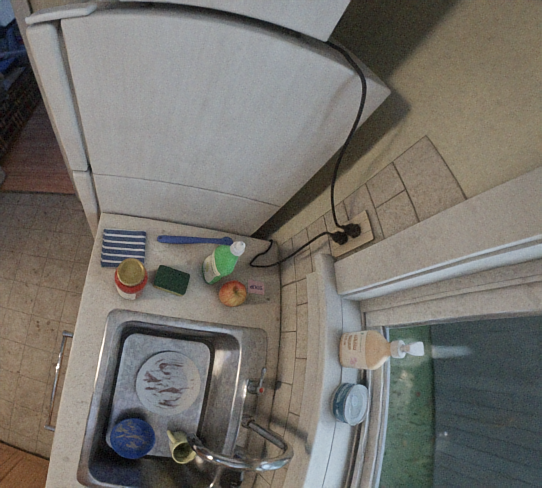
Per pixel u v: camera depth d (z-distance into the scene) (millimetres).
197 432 616
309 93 211
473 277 112
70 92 334
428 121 135
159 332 728
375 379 253
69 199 1817
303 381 402
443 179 129
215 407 586
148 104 328
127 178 544
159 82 283
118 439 619
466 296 120
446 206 129
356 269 302
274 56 186
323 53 160
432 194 148
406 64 141
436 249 141
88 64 269
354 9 191
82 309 621
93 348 585
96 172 540
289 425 392
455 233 115
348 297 333
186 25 187
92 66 272
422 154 155
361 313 327
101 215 714
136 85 296
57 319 1506
